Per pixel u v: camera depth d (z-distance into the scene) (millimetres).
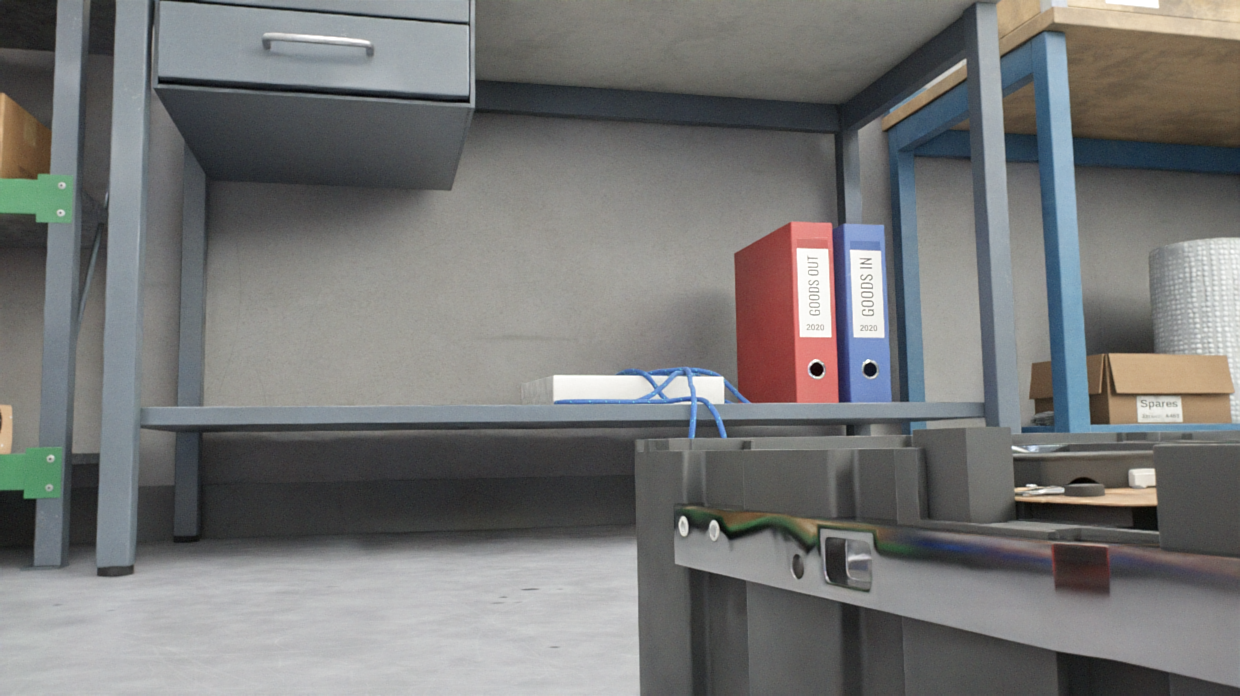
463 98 1484
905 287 2177
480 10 1701
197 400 1822
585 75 2004
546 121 2104
